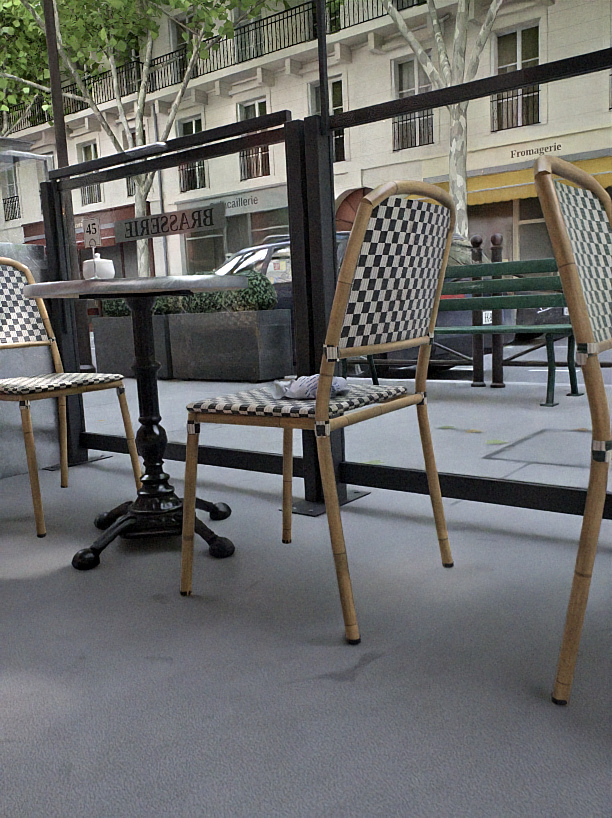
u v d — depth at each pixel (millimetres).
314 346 2333
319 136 2216
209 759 1081
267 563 1891
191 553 1689
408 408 4440
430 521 2178
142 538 2151
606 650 1349
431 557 1876
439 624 1490
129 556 1998
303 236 2294
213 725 1169
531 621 1483
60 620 1601
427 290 1606
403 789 994
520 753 1059
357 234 1317
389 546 1975
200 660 1387
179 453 2870
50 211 3090
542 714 1154
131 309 2007
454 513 2246
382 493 2520
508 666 1308
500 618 1503
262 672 1330
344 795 988
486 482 2081
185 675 1333
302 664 1352
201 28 18619
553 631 1434
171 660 1393
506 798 966
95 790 1024
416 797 977
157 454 2060
